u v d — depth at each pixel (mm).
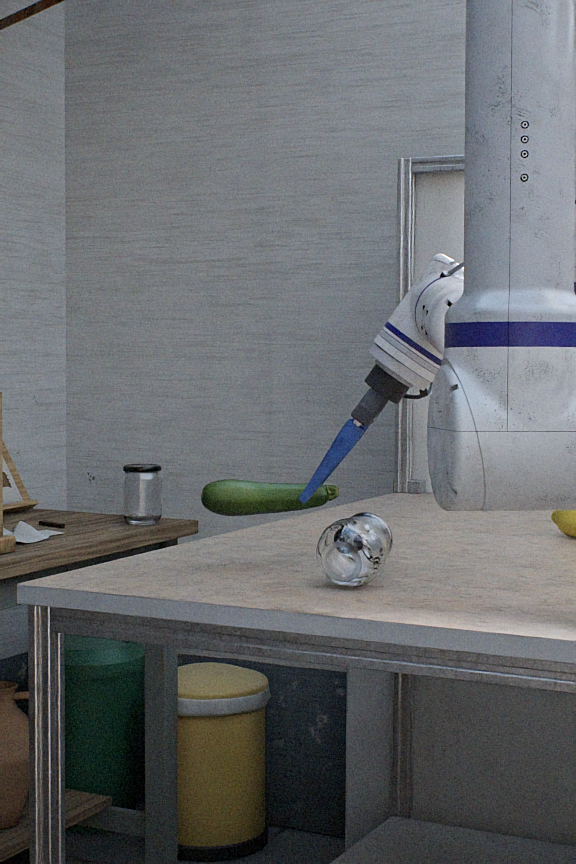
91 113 3752
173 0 3624
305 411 3522
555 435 1466
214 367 3631
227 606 1713
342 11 3416
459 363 1496
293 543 2234
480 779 3033
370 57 3391
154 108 3665
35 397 3725
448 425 1490
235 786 3385
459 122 3301
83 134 3767
